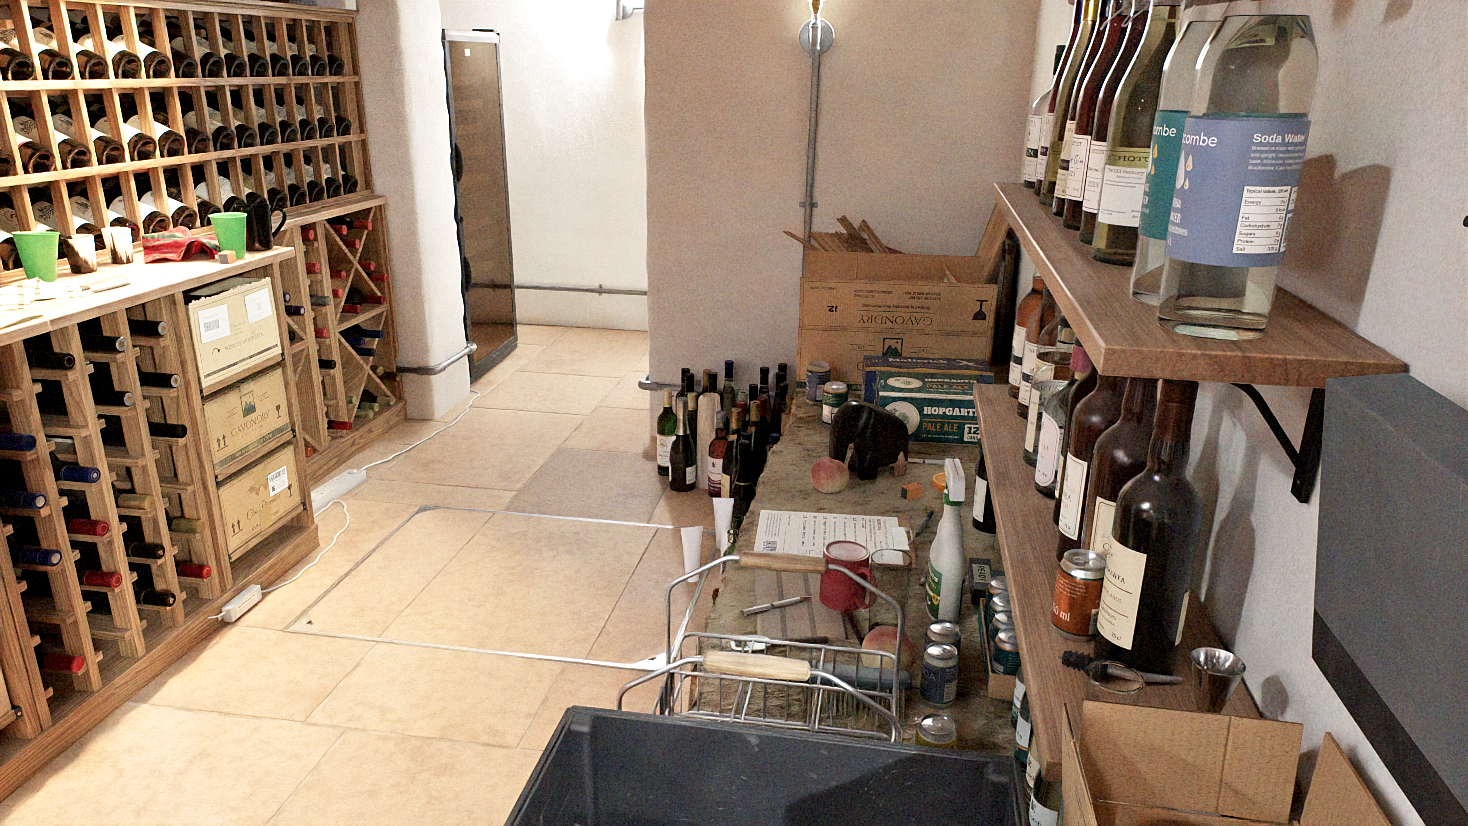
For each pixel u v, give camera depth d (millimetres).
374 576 2721
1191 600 1136
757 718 1421
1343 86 874
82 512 2152
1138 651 972
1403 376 657
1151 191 844
